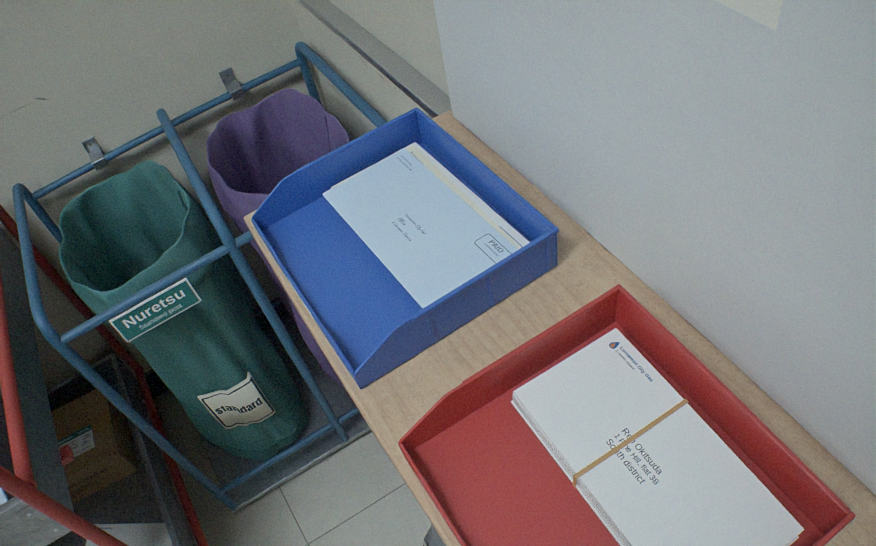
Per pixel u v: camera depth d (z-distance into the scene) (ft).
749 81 1.240
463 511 1.631
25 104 3.738
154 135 4.221
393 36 3.026
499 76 2.152
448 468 1.712
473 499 1.648
